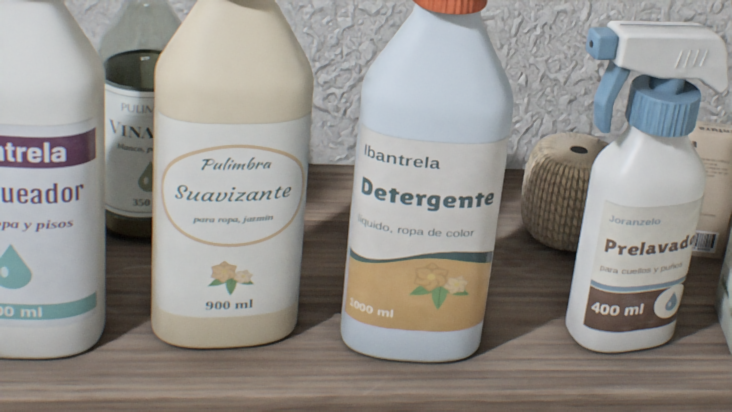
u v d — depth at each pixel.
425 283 0.782
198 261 0.765
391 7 0.994
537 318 0.871
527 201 0.953
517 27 1.020
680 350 0.858
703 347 0.864
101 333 0.789
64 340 0.763
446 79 0.734
